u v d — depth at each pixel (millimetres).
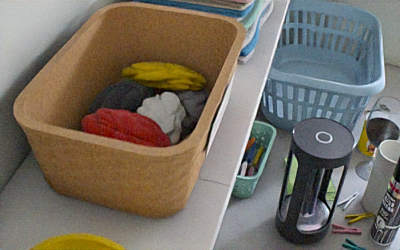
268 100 1441
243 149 638
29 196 556
